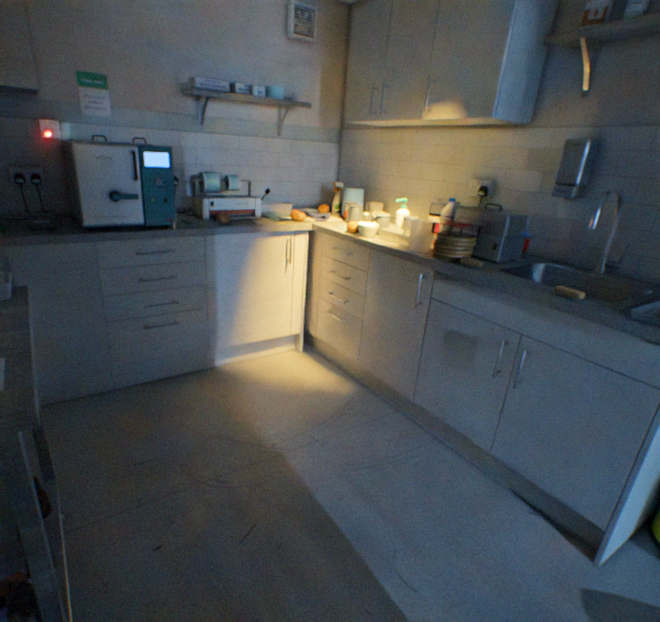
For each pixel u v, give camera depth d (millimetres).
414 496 1782
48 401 2234
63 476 1765
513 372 1678
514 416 1705
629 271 1783
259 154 2932
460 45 1950
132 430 2075
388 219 2344
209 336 2560
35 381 824
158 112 2508
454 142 2398
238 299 2583
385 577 1428
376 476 1881
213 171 2799
